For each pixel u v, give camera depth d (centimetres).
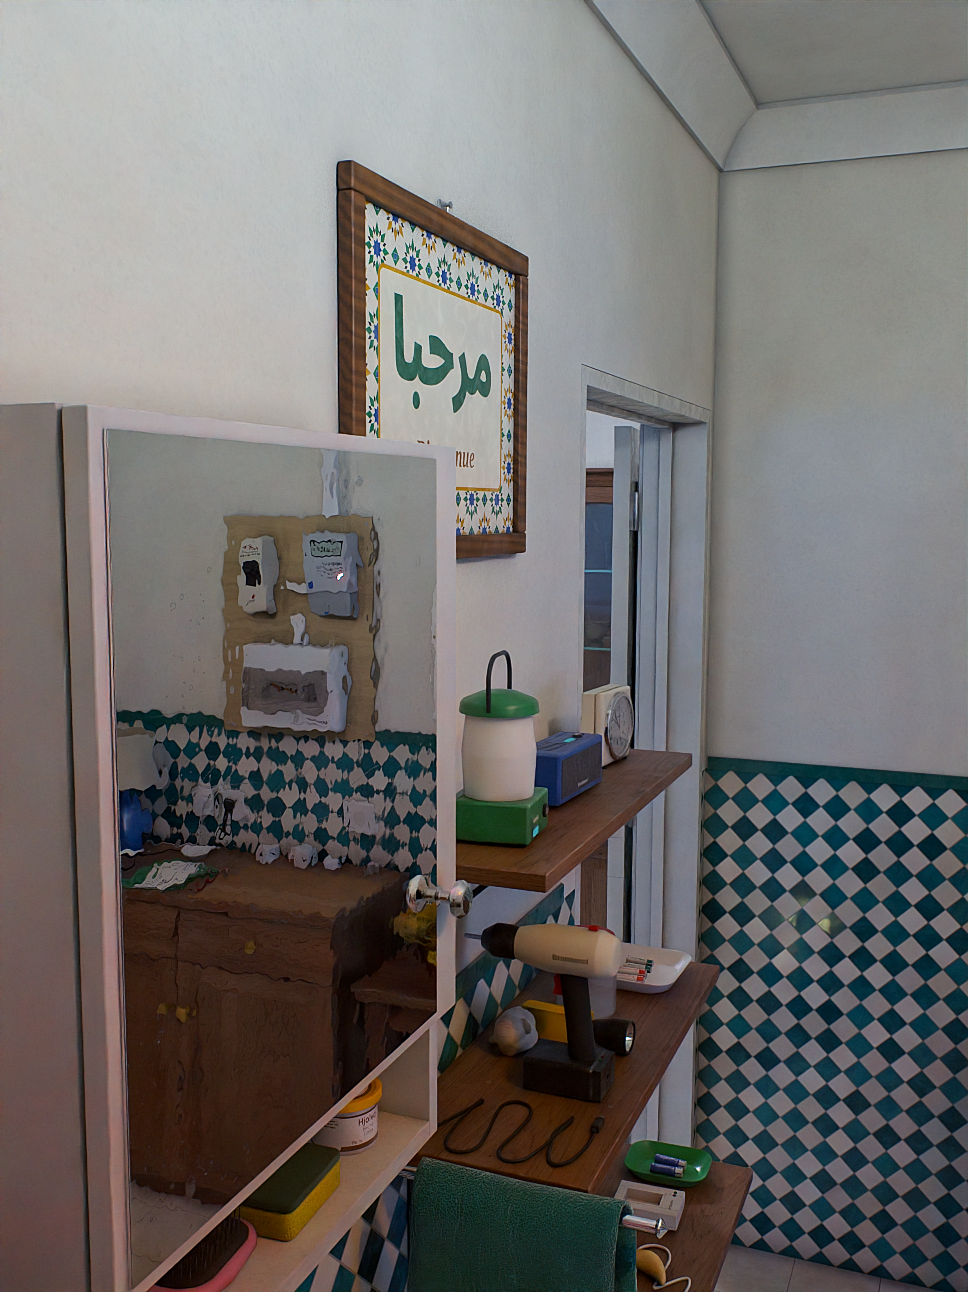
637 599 292.1
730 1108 302.8
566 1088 146.9
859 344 273.9
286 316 112.2
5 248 80.1
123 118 90.2
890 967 285.0
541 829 140.3
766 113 268.0
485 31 151.9
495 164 156.8
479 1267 125.9
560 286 182.2
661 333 238.7
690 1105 299.2
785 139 272.1
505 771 135.5
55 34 83.4
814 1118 295.2
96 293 88.4
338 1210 102.8
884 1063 287.7
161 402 95.8
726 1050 301.7
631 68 211.6
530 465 173.7
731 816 295.4
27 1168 72.7
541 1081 148.0
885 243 269.8
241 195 104.7
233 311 104.3
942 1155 284.8
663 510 285.8
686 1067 298.6
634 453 295.1
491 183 155.8
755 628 288.7
